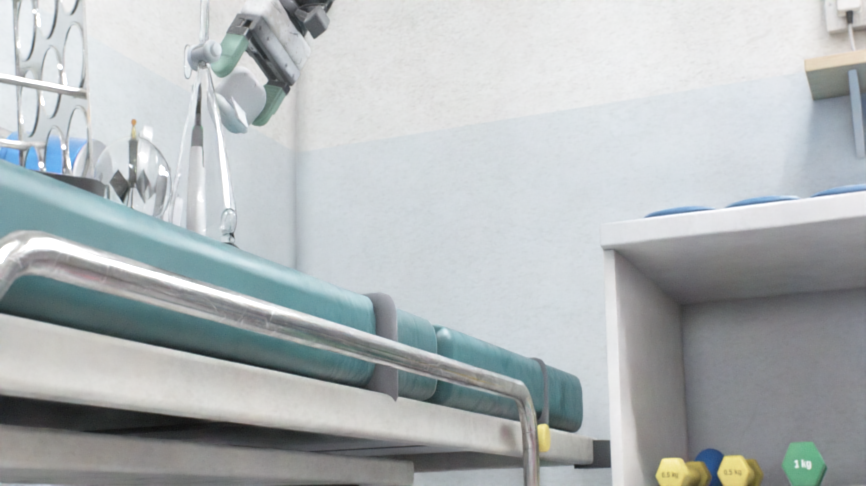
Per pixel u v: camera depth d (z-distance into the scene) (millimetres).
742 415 2265
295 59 1629
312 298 1214
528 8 2546
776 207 1721
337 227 2649
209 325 1034
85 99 1006
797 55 2317
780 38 2334
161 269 889
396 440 1378
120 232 923
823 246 1853
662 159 2391
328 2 1670
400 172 2608
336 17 2723
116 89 2100
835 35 2295
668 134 2393
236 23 1595
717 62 2375
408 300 2560
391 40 2661
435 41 2619
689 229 1764
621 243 1801
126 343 897
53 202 854
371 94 2661
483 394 1680
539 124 2500
